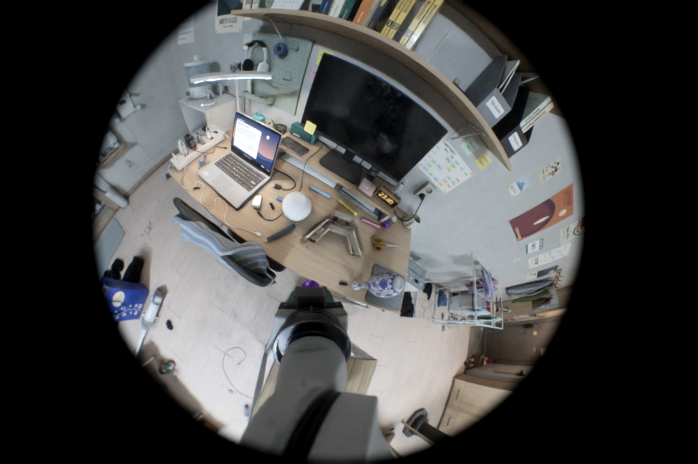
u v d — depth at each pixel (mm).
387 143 470
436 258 1141
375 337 1029
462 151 440
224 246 265
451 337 1298
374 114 405
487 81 157
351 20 165
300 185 631
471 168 467
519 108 135
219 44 285
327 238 563
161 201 735
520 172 313
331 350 67
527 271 621
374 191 661
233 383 424
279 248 467
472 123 296
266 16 154
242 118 431
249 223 459
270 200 536
